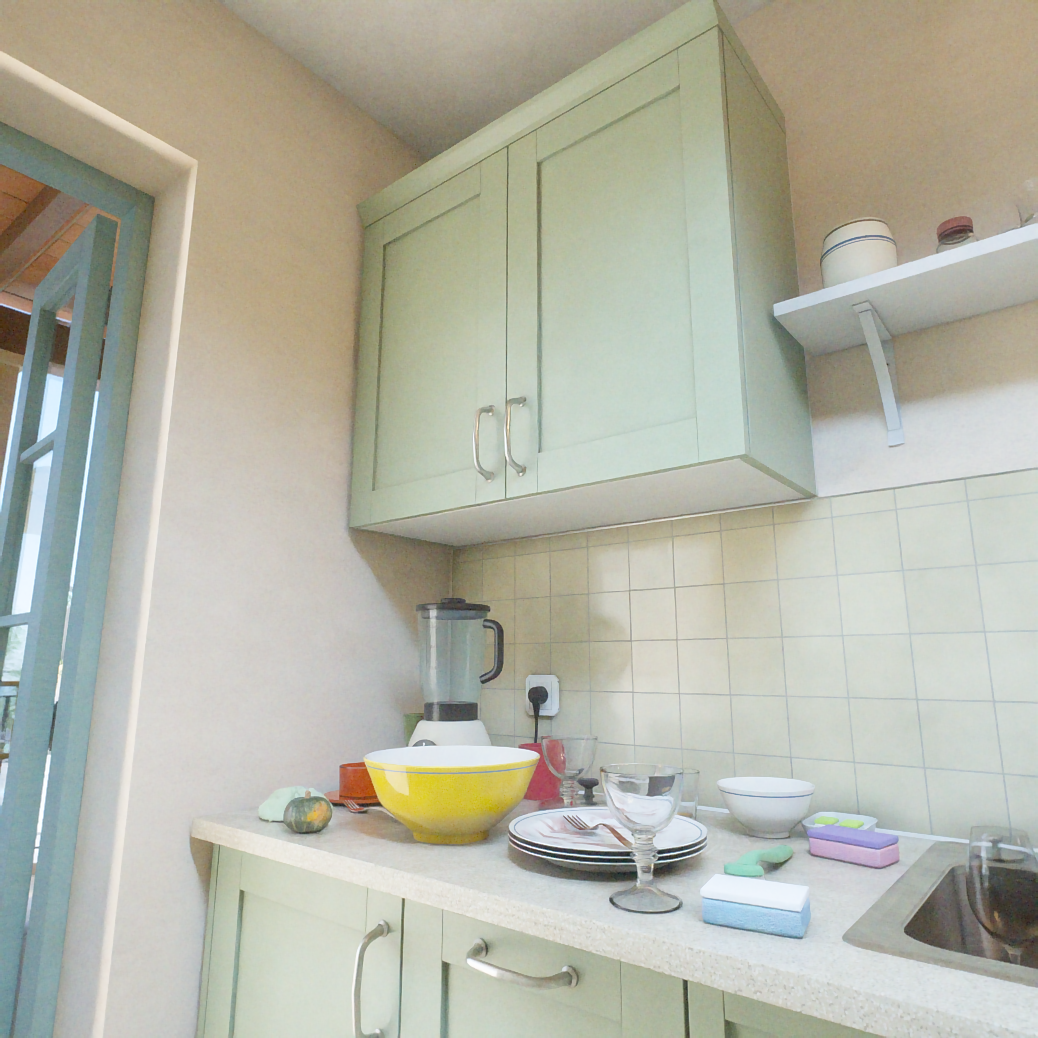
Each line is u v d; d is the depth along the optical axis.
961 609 1.087
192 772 1.235
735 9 1.495
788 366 1.213
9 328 2.927
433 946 0.891
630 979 0.726
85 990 1.136
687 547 1.387
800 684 1.215
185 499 1.288
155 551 1.235
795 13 1.442
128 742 1.182
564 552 1.568
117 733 1.212
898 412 1.193
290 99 1.592
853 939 0.659
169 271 1.393
